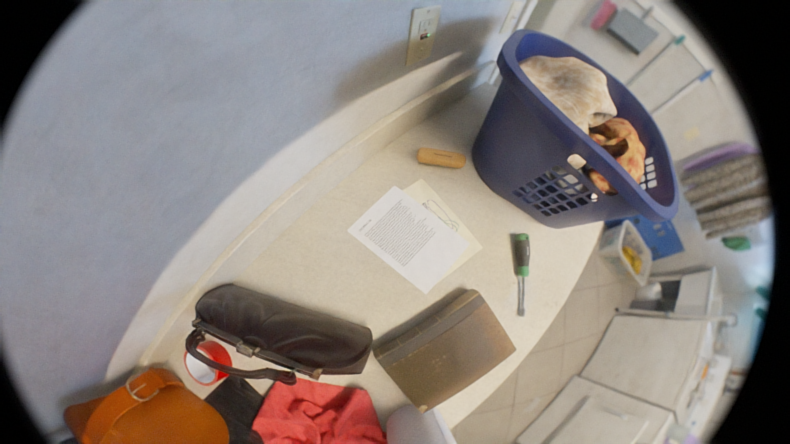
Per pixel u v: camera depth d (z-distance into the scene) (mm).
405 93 369
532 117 231
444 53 318
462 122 501
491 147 366
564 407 962
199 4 58
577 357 1181
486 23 283
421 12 186
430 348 349
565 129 185
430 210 447
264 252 428
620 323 1109
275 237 425
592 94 189
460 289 416
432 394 330
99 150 81
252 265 422
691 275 689
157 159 138
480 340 351
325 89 236
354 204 449
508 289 415
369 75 264
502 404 1130
